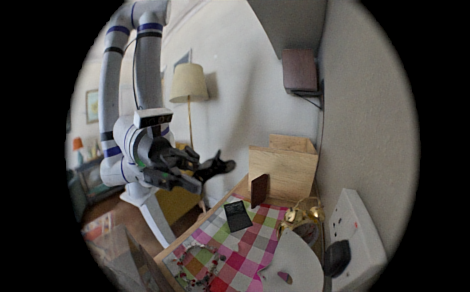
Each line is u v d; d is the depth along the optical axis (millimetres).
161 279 88
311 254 127
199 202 1312
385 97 52
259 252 219
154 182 134
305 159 331
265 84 676
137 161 170
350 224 86
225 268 178
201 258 195
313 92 439
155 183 135
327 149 359
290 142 651
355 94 136
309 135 616
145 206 420
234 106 839
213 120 983
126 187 364
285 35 331
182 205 992
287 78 448
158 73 293
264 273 163
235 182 1027
